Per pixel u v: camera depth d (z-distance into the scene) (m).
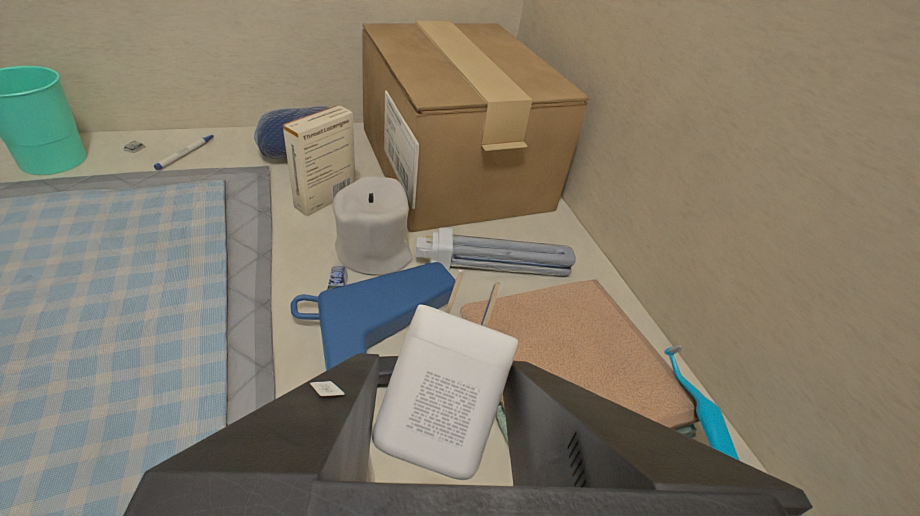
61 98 0.533
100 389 0.354
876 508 0.301
